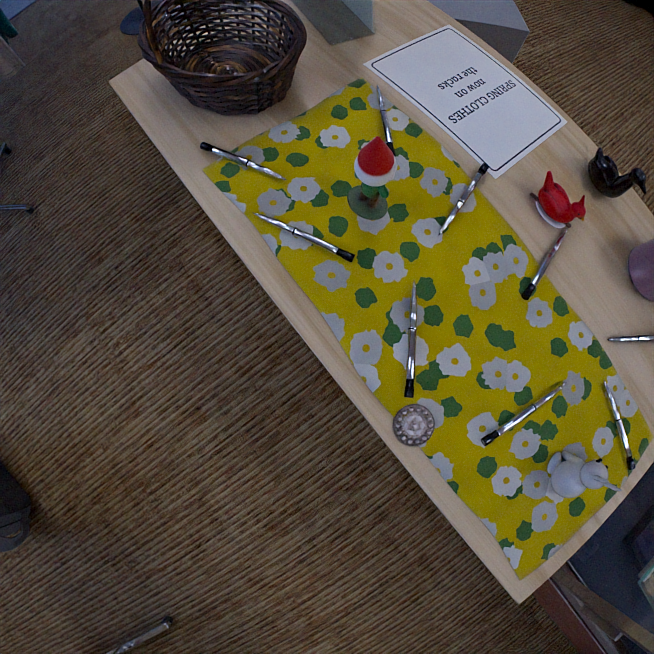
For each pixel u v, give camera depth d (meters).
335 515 1.080
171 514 1.076
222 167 0.454
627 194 0.456
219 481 1.096
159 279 1.197
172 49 0.459
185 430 1.120
